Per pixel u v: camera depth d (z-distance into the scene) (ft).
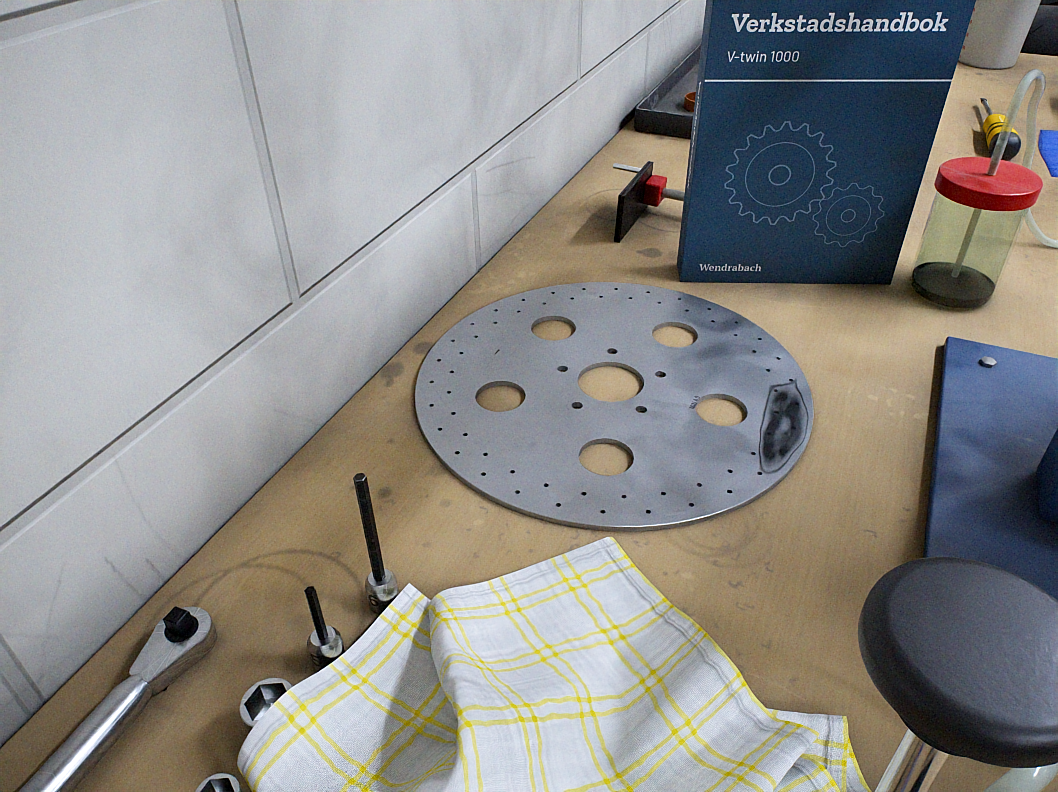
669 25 3.770
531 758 1.193
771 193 2.260
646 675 1.366
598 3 2.904
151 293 1.384
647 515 1.679
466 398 1.996
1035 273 2.458
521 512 1.708
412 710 1.353
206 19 1.347
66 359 1.264
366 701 1.351
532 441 1.867
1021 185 2.100
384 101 1.863
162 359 1.444
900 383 2.041
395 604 1.494
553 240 2.675
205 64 1.368
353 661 1.405
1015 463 1.759
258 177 1.551
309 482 1.793
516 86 2.467
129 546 1.483
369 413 1.979
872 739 1.306
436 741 1.307
